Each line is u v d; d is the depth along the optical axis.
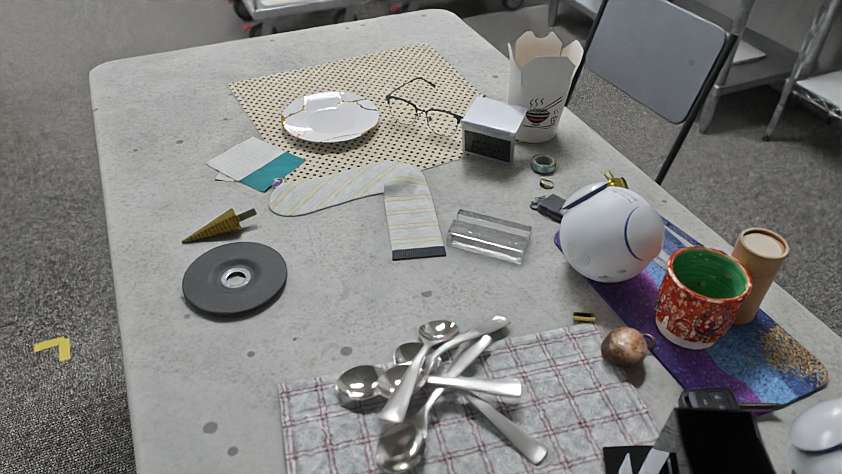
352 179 0.947
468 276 0.802
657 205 0.915
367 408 0.651
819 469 0.529
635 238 0.711
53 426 1.467
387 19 1.391
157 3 3.320
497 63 1.241
